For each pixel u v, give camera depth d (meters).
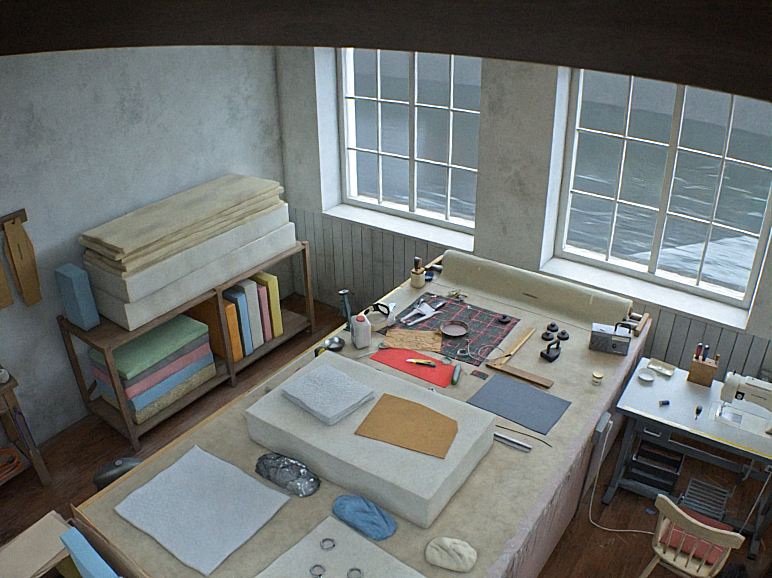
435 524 2.409
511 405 3.080
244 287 4.635
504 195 4.240
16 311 3.650
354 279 5.473
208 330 4.428
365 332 3.509
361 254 5.296
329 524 2.385
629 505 3.524
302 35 1.437
